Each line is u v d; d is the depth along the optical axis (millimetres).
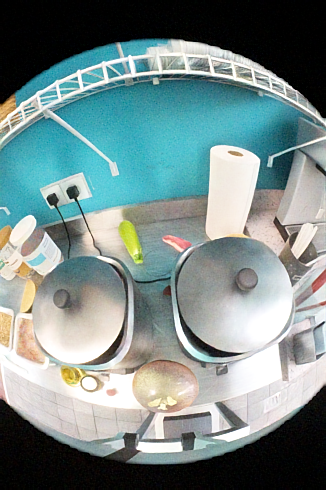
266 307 183
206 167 472
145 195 551
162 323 401
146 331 296
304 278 392
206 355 175
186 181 514
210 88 253
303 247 319
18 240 368
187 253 271
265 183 506
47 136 321
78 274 254
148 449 215
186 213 592
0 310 388
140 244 559
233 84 220
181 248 517
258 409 625
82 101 263
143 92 272
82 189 489
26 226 395
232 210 400
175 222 599
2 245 389
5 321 391
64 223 571
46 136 320
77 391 291
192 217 604
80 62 139
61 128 316
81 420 709
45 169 410
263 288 199
